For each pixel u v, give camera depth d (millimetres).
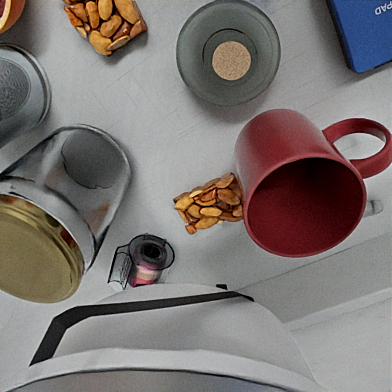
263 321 72
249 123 240
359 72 198
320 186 237
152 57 223
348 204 192
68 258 155
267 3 194
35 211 145
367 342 251
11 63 196
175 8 201
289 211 242
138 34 202
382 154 167
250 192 173
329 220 207
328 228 204
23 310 741
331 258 318
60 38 217
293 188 267
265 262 335
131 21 195
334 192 215
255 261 336
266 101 235
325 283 297
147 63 225
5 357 596
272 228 221
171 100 241
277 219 233
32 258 157
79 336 64
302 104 234
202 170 276
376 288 258
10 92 188
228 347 56
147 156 272
